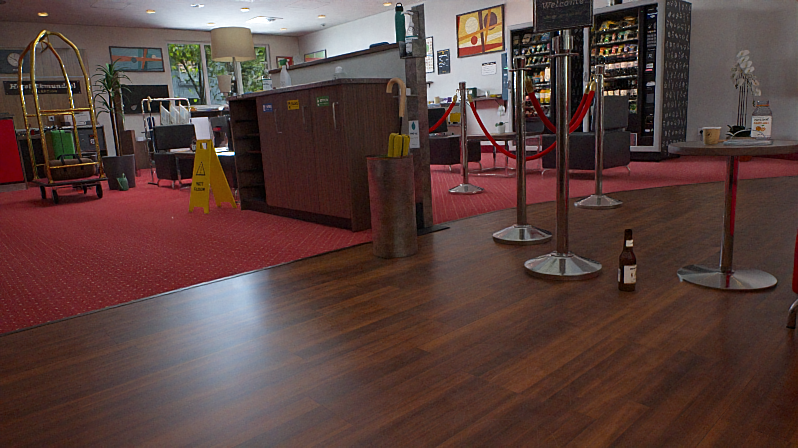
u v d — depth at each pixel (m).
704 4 6.316
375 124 3.317
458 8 9.075
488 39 8.715
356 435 1.170
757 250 2.385
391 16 10.315
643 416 1.172
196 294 2.243
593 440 1.099
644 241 2.664
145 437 1.206
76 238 3.650
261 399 1.348
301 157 3.592
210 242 3.259
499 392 1.314
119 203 5.385
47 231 4.001
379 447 1.122
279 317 1.918
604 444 1.083
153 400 1.373
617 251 2.512
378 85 3.299
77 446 1.183
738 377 1.308
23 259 3.099
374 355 1.563
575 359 1.461
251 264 2.680
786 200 3.482
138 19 9.695
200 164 4.447
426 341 1.639
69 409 1.348
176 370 1.539
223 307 2.060
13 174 7.454
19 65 5.966
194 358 1.614
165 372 1.530
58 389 1.460
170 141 6.756
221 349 1.669
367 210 3.351
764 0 5.789
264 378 1.460
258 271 2.543
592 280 2.116
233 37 4.449
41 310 2.149
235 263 2.718
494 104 8.876
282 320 1.887
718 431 1.099
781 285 1.924
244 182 4.421
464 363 1.479
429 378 1.406
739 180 4.451
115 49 10.188
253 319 1.913
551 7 2.082
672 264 2.258
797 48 5.452
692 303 1.809
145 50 10.551
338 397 1.337
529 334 1.643
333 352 1.600
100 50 10.029
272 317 1.922
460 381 1.380
